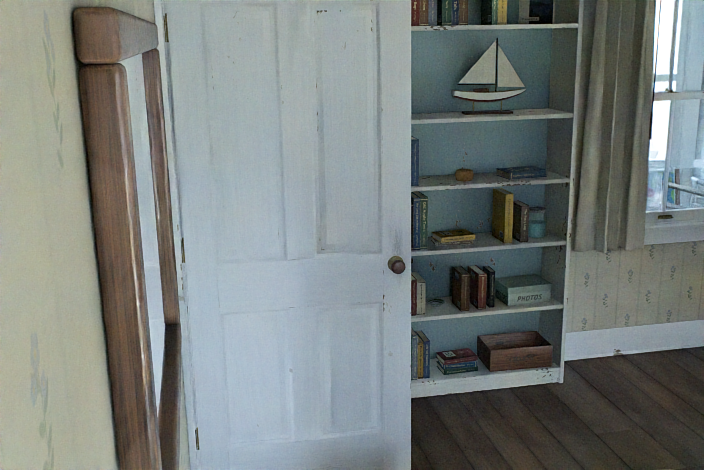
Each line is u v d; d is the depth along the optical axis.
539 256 4.278
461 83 3.953
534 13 3.771
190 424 2.096
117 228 0.525
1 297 0.282
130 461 0.567
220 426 3.097
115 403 0.556
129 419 0.559
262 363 3.068
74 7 0.519
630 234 4.172
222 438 3.112
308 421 3.156
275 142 2.869
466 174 3.832
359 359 3.132
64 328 0.402
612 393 4.052
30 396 0.316
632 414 3.829
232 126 2.823
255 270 2.963
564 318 4.086
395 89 2.881
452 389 4.074
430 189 3.768
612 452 3.489
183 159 2.817
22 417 0.301
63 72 0.455
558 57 3.931
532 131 4.092
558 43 3.921
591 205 4.131
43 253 0.362
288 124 2.848
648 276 4.461
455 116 3.774
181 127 2.788
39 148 0.370
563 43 3.868
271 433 3.151
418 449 3.545
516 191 4.157
